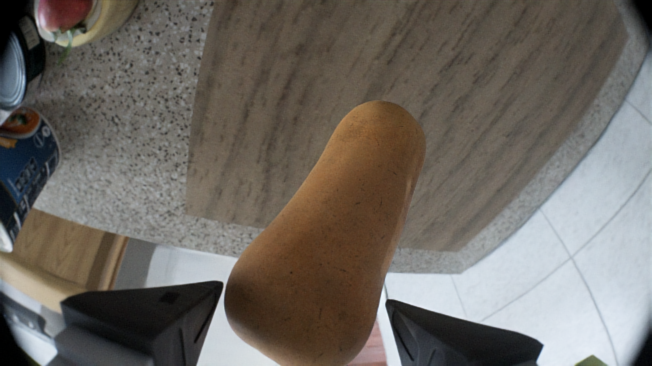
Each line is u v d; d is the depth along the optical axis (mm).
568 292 302
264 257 83
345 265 84
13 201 117
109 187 231
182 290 74
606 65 197
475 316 460
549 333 307
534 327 338
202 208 270
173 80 176
